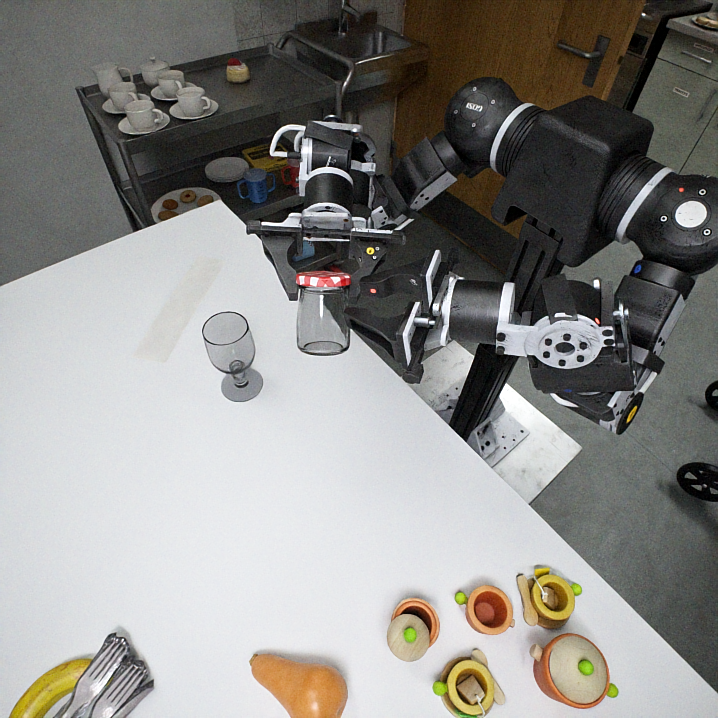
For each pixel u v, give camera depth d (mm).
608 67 1382
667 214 471
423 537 628
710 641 1241
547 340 355
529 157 553
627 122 511
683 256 466
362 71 1620
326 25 1766
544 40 1506
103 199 1717
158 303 892
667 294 480
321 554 610
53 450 690
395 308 2039
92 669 494
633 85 2386
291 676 482
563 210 553
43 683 481
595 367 408
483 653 526
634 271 514
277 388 775
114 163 1654
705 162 2296
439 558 611
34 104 1381
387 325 399
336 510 648
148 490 657
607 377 409
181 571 590
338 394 771
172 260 972
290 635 548
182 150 1779
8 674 506
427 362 1256
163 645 536
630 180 497
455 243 2342
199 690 509
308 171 530
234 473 678
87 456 686
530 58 1578
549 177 546
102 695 489
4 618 543
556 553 617
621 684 520
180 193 1640
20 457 680
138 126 1230
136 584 577
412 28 1943
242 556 605
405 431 731
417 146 666
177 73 1392
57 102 1416
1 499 638
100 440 704
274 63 1605
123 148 1166
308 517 641
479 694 485
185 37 1515
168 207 1587
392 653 539
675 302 478
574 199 534
